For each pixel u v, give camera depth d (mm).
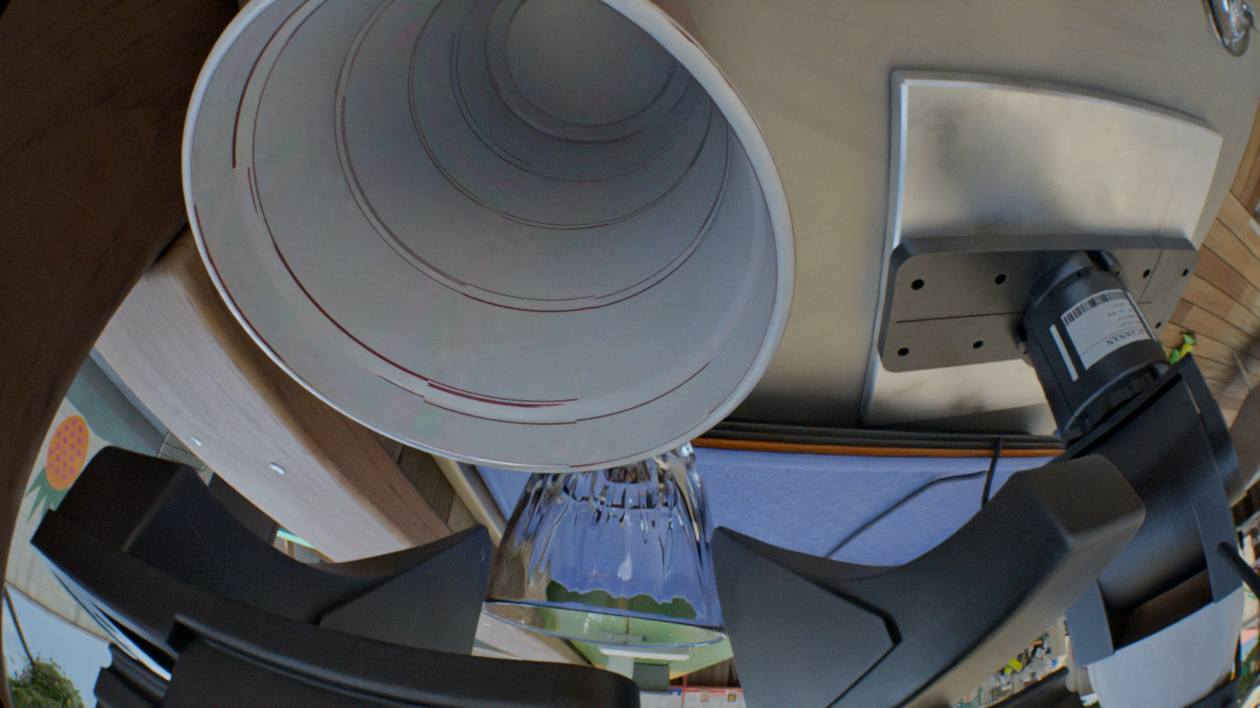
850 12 112
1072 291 134
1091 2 74
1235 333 1002
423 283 106
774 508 337
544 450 92
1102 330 117
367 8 54
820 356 236
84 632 1710
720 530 131
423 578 82
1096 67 92
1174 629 51
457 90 122
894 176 148
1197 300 986
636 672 1299
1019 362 202
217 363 116
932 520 352
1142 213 117
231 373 120
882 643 50
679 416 79
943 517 347
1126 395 107
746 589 105
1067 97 99
